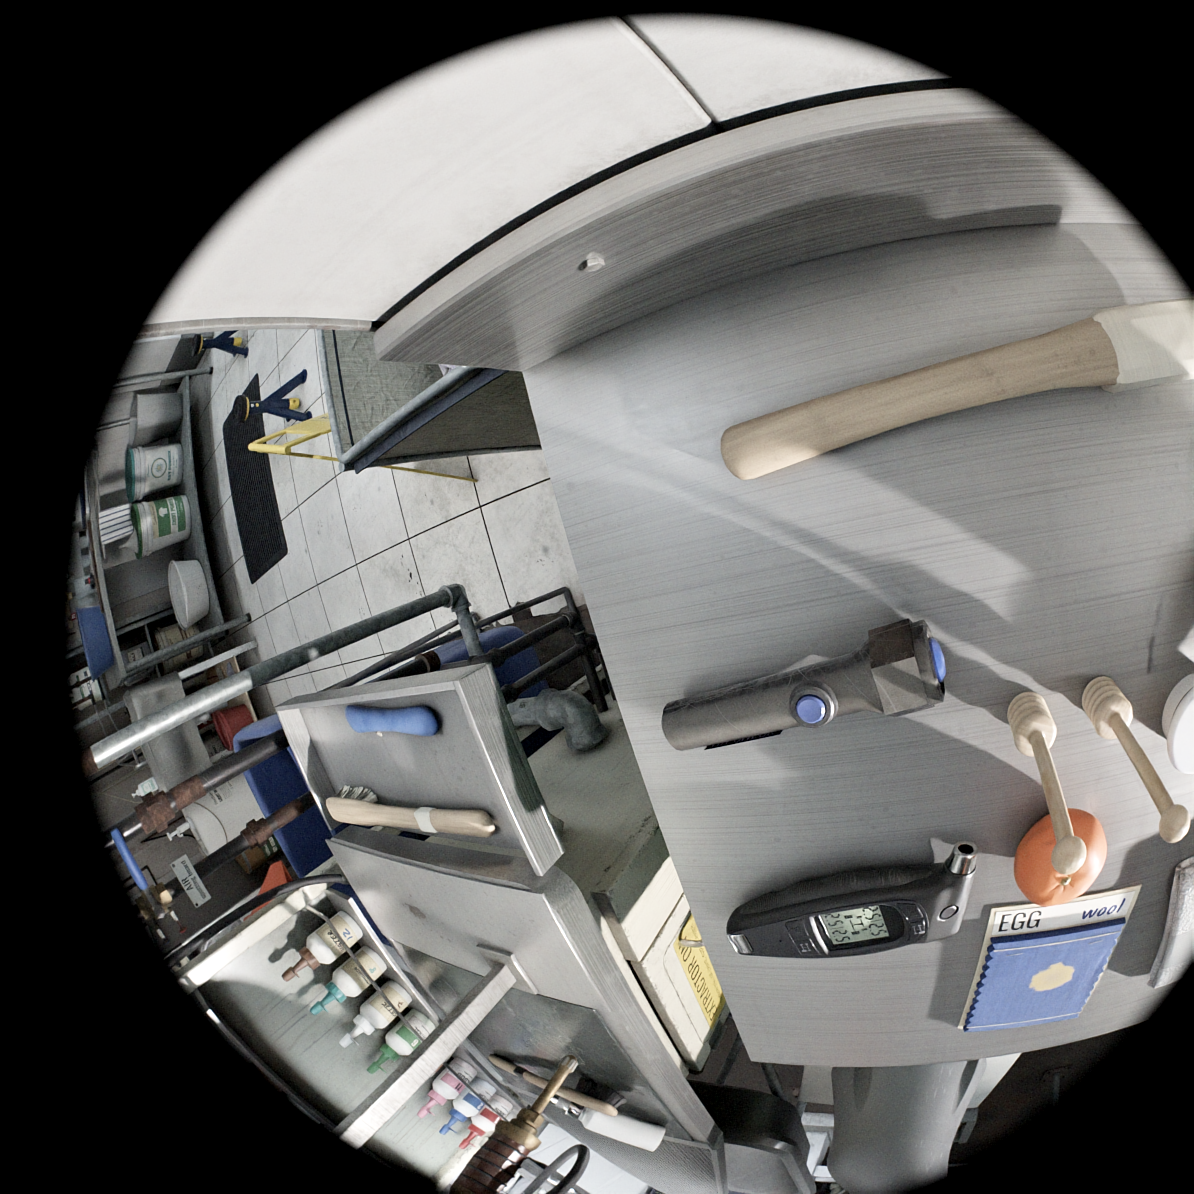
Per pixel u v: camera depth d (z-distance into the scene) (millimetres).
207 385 1986
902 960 281
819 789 268
